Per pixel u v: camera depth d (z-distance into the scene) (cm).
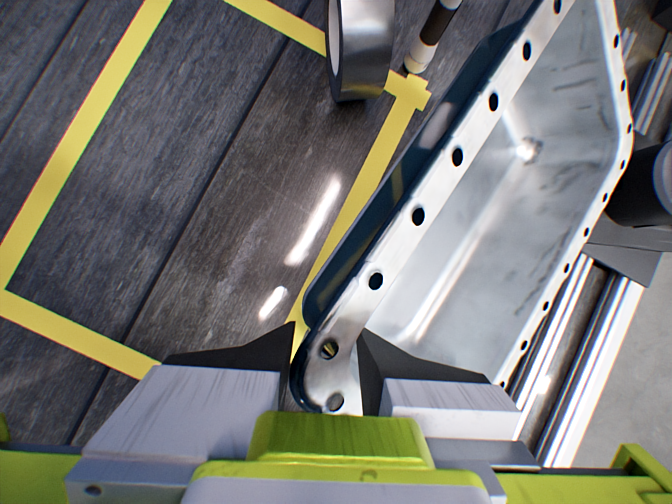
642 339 129.0
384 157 38.1
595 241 35.8
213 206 36.0
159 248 35.2
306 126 37.3
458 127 14.3
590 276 40.1
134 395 7.4
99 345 34.2
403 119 38.5
